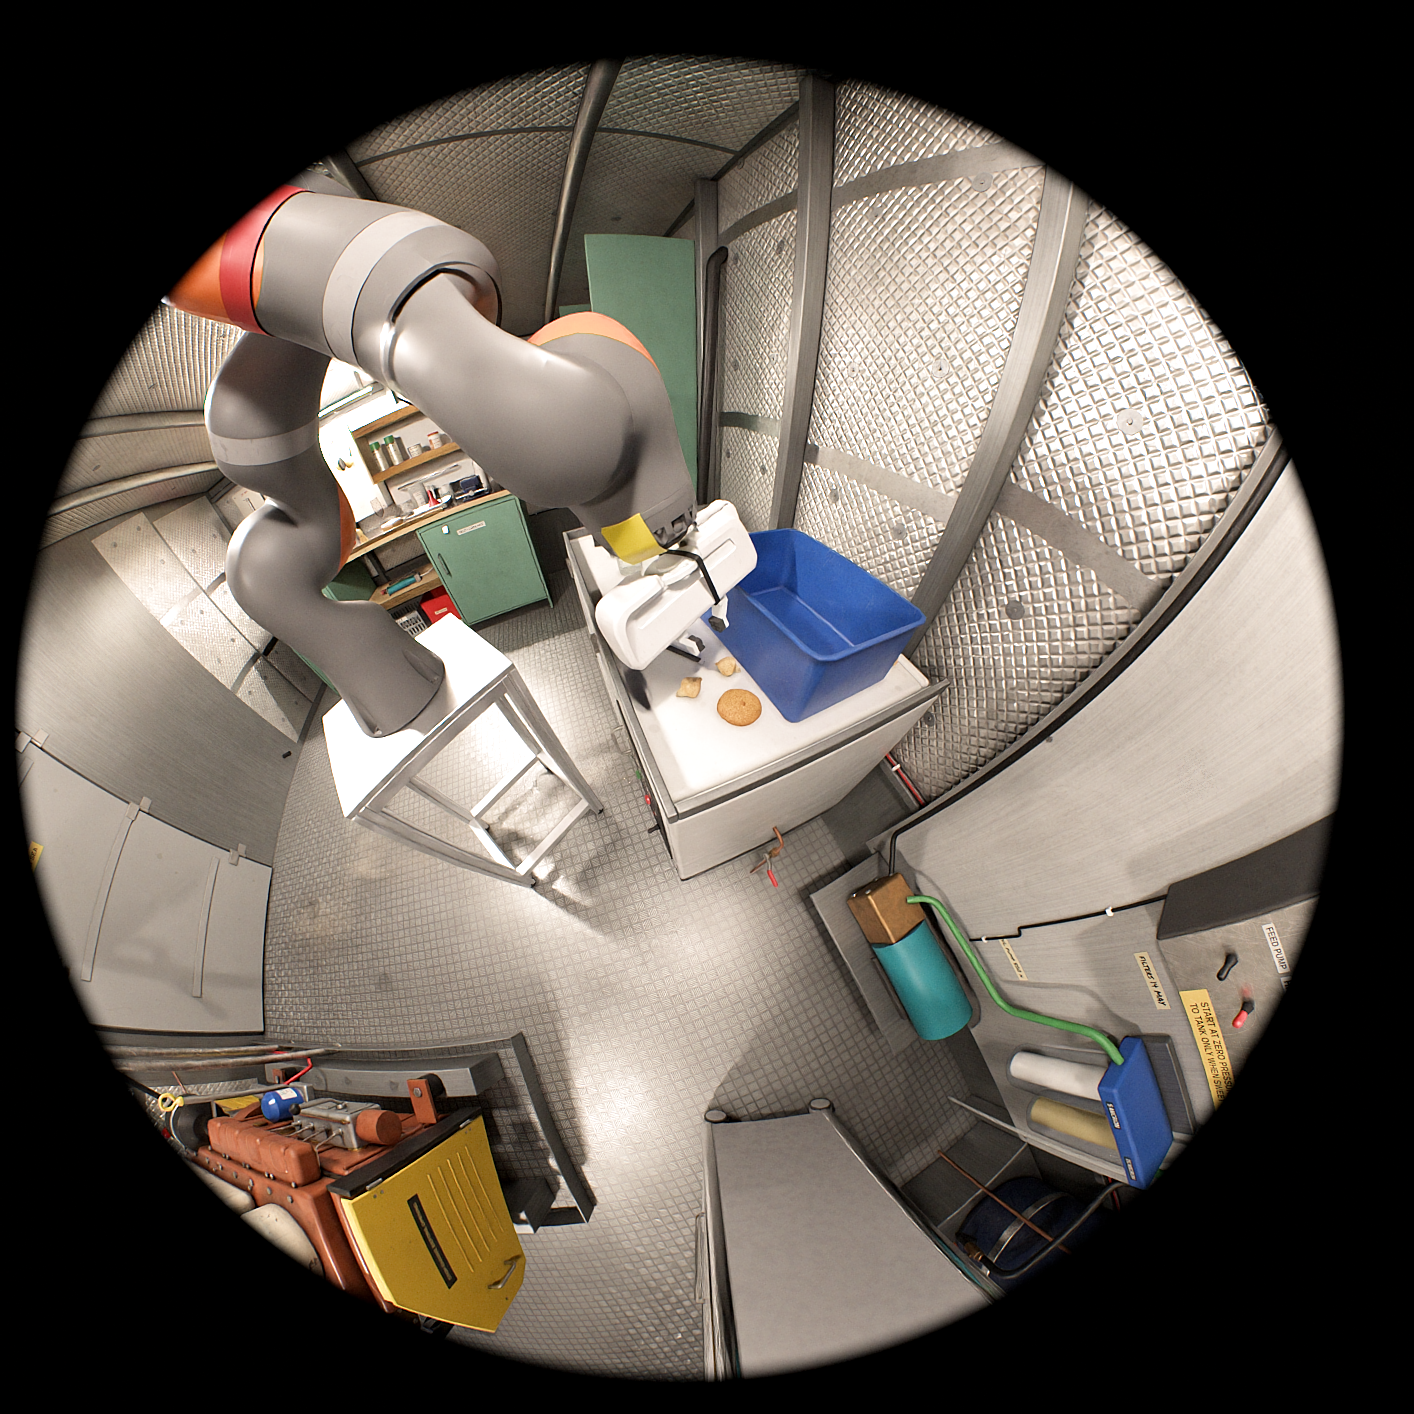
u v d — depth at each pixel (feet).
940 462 1.167
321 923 2.759
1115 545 0.553
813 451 1.964
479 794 4.248
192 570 1.906
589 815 4.076
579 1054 2.319
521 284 1.944
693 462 3.303
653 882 3.548
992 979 1.366
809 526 2.412
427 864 3.560
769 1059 2.258
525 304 2.470
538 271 1.767
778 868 3.583
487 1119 1.673
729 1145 1.373
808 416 1.802
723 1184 0.932
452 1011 2.443
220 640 2.747
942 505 1.295
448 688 1.794
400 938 2.889
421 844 1.832
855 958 2.043
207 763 2.276
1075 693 0.833
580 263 1.797
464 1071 1.700
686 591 0.999
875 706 1.603
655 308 1.748
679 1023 2.564
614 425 0.443
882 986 1.861
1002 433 0.716
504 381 0.336
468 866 2.336
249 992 1.522
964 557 1.291
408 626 6.632
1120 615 0.626
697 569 0.990
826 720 1.553
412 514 4.566
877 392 1.235
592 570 2.571
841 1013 2.477
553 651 6.077
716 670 1.779
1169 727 0.436
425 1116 1.190
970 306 0.484
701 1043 2.420
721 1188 0.895
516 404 0.370
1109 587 0.642
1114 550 0.565
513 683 2.010
